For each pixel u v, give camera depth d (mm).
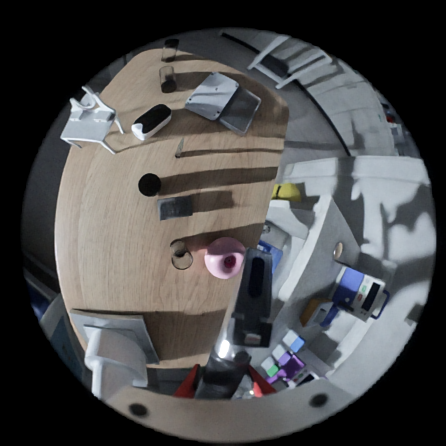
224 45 634
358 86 522
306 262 317
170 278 237
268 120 241
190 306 265
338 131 1508
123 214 184
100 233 172
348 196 715
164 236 219
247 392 292
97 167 146
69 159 114
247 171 251
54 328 203
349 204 699
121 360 138
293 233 930
